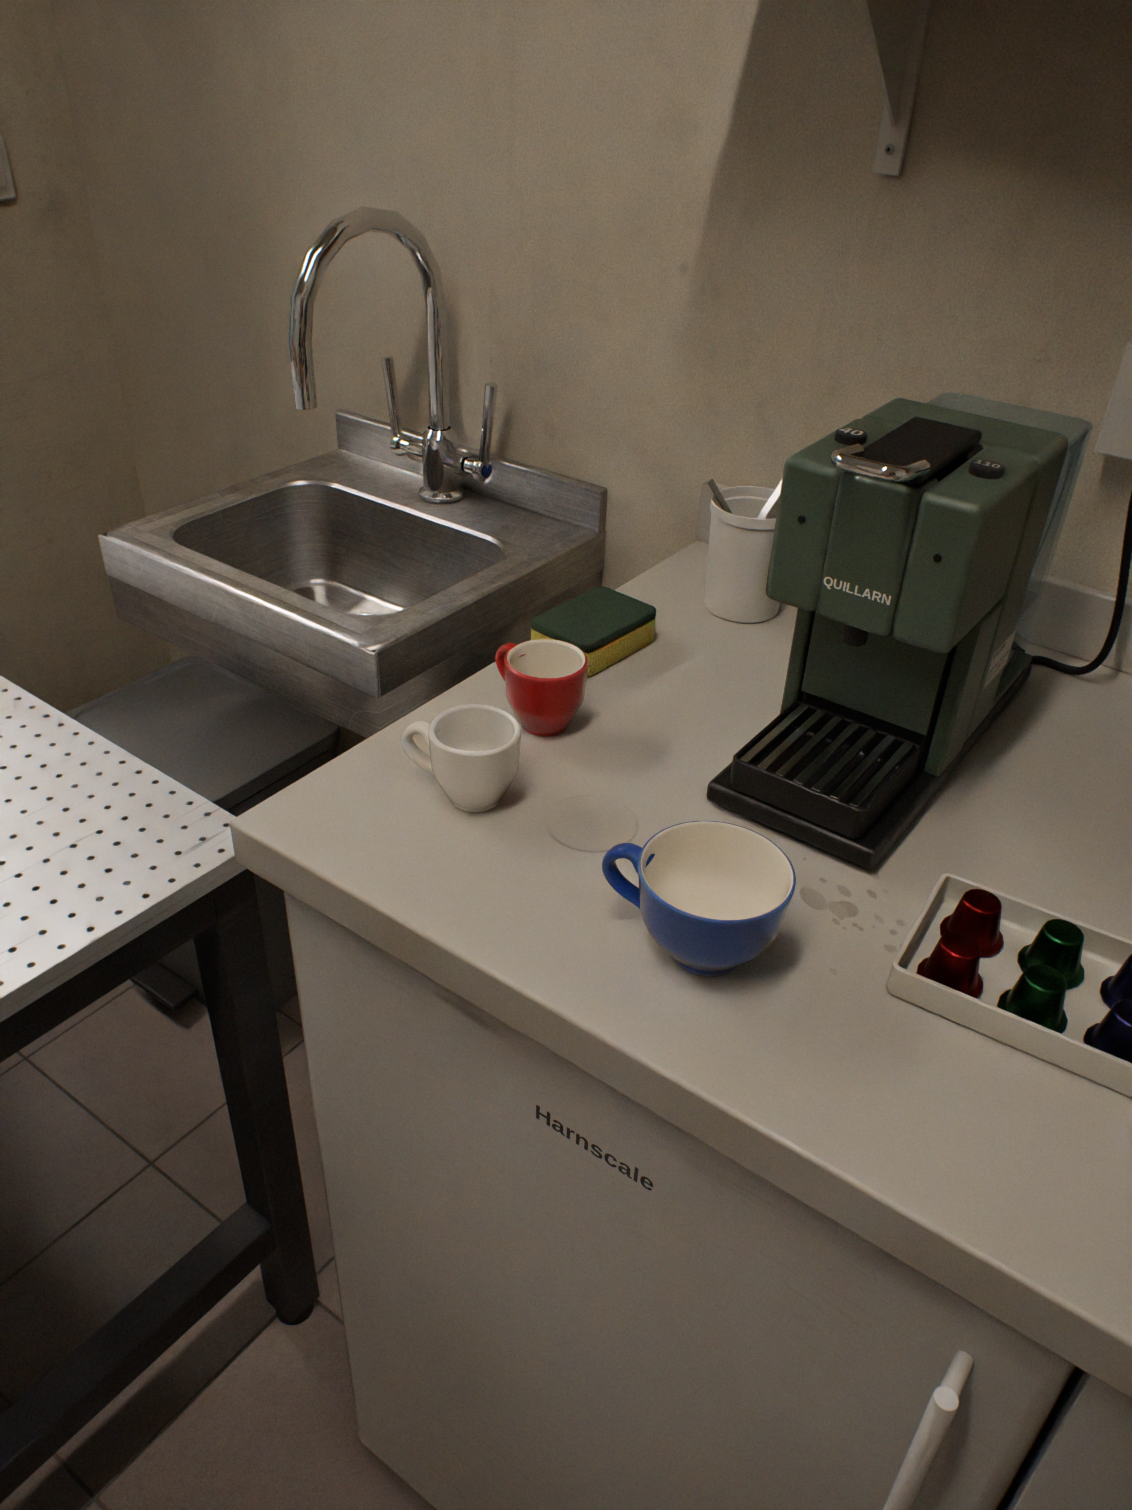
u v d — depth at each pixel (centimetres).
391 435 135.6
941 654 74.0
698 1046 60.7
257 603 107.5
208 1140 160.6
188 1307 118.7
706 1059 59.9
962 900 66.5
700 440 112.4
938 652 67.9
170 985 179.0
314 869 71.6
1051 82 82.1
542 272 114.7
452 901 69.5
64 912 90.8
